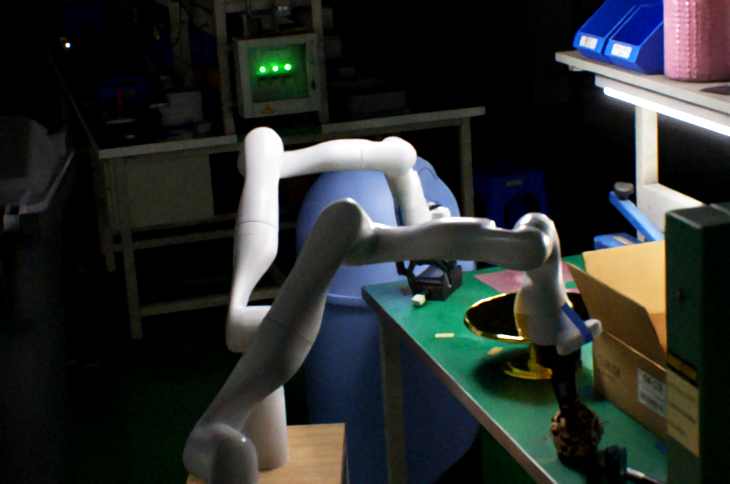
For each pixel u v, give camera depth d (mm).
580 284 2569
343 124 5464
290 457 2934
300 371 5139
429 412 3554
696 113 2772
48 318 3521
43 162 3569
